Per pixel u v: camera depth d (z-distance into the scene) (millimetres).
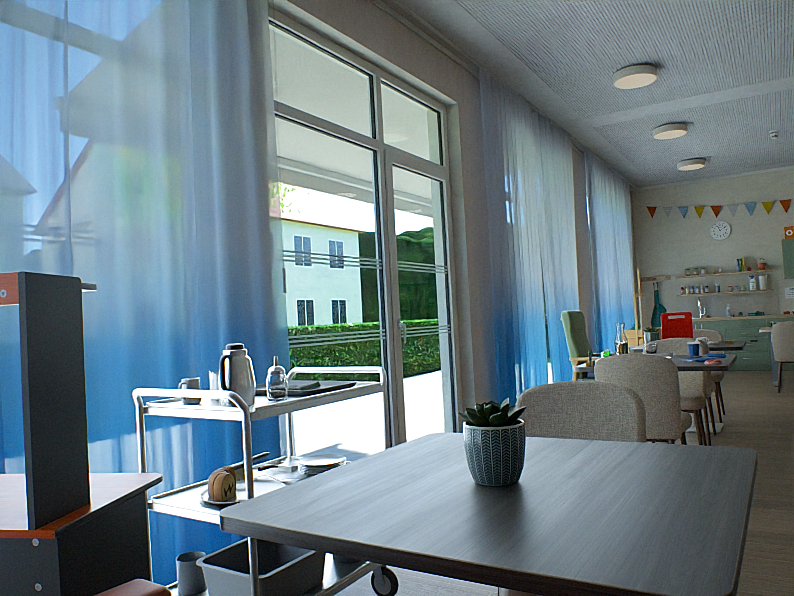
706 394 4797
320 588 2141
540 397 2218
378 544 974
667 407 3345
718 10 4503
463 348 5107
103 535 1342
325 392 2292
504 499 1179
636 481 1247
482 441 1265
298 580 2072
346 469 1494
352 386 2429
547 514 1075
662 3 4374
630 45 5074
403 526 1055
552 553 897
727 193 10376
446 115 5198
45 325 1199
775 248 9992
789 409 6083
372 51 4067
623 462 1410
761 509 3194
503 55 5174
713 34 4912
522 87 5935
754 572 2444
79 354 1302
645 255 11089
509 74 5595
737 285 10293
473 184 5298
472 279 5155
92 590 1288
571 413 2170
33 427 1147
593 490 1203
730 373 9562
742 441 4814
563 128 7332
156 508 2111
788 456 4247
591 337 8225
